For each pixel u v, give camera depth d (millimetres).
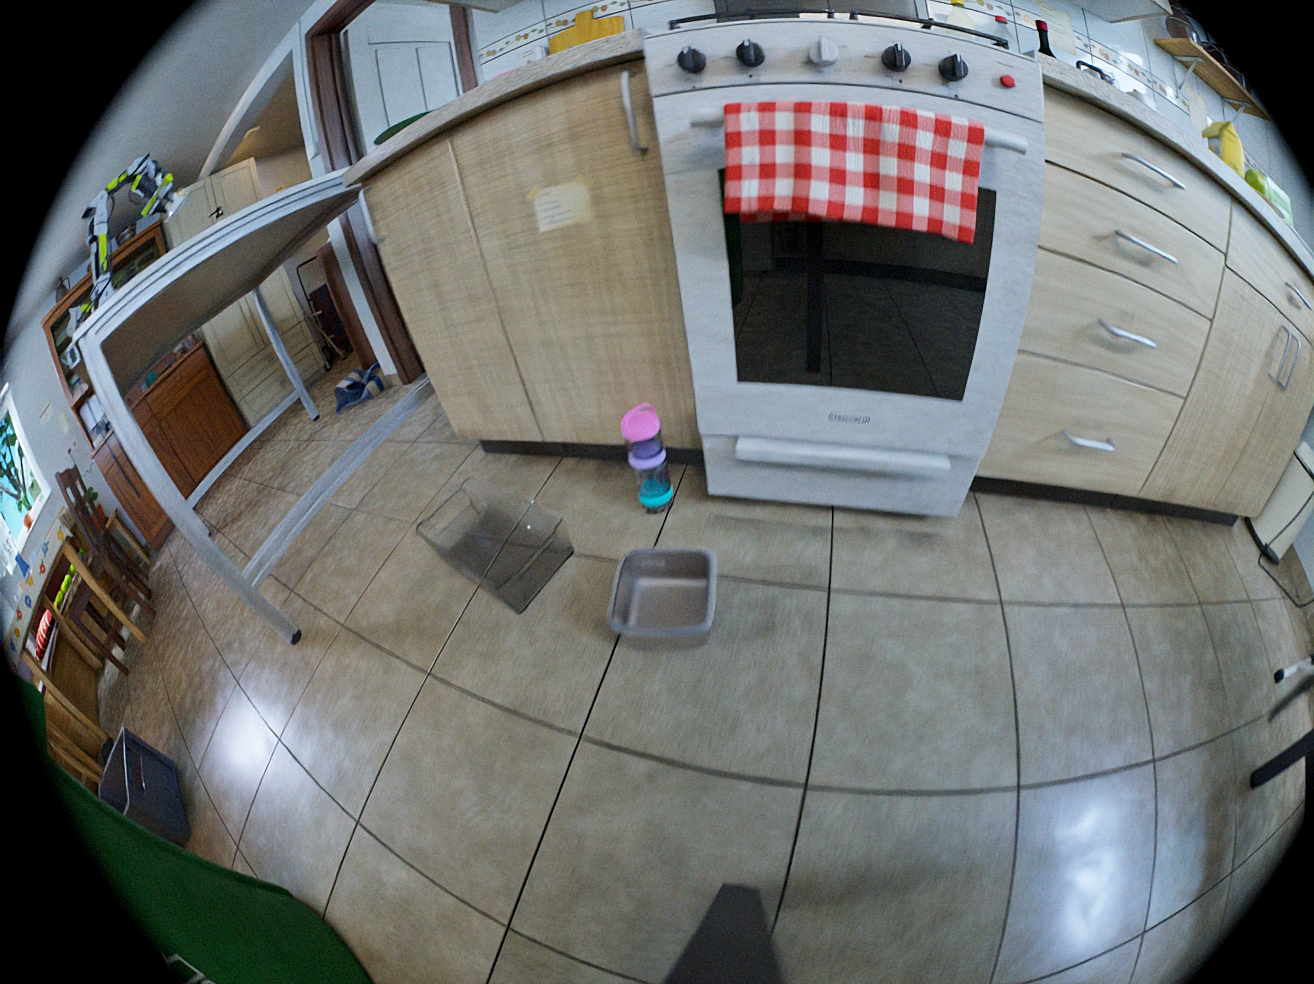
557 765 527
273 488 1287
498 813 469
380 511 1027
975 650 559
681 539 825
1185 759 246
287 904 217
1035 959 160
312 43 448
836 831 415
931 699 522
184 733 443
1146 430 481
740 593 719
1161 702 351
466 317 758
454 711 596
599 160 498
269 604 633
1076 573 602
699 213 468
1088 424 539
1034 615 571
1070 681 464
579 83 406
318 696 603
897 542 746
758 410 661
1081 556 625
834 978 254
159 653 629
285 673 639
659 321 680
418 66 994
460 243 637
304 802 425
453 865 398
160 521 1165
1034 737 425
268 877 270
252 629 734
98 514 598
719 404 673
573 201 553
